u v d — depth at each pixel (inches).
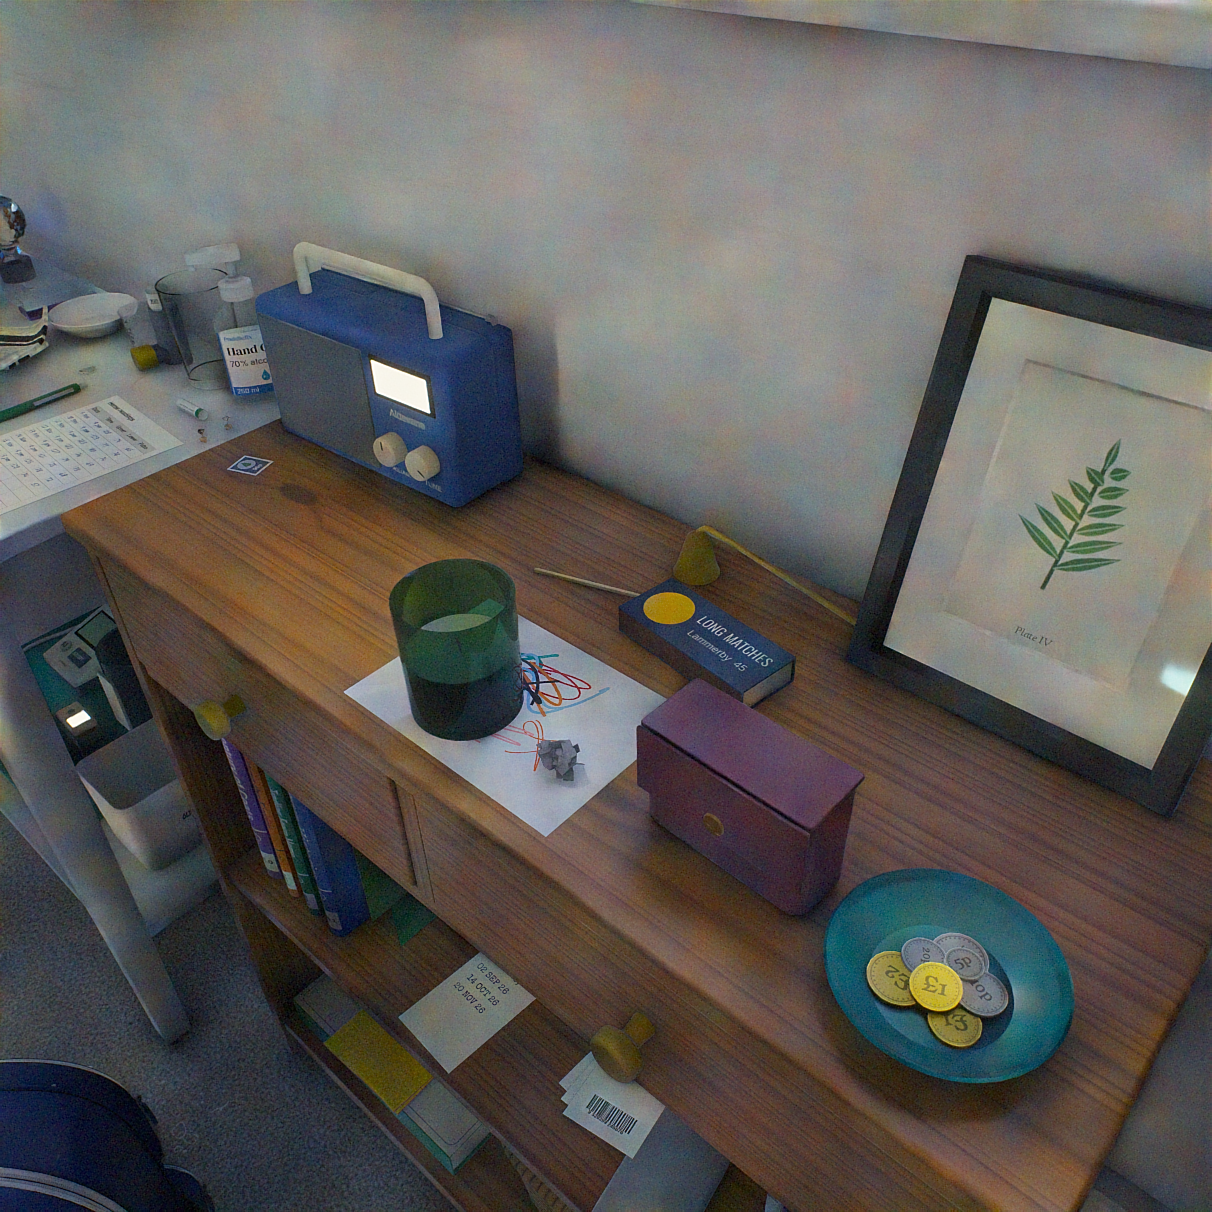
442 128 31.87
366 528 31.93
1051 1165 16.87
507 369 31.40
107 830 53.43
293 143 37.32
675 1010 21.20
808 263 25.56
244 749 33.20
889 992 19.02
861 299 25.06
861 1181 19.41
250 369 41.04
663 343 30.00
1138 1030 18.64
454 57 30.15
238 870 43.17
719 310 28.08
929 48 21.29
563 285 31.60
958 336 22.61
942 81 21.42
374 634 27.90
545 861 21.88
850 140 23.35
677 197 27.24
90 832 43.60
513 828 22.59
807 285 25.88
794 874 19.49
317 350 32.35
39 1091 35.49
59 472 38.11
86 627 63.09
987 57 20.64
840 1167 19.70
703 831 21.33
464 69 30.11
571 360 32.95
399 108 32.73
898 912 20.29
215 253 38.49
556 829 22.54
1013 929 19.71
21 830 53.59
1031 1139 17.20
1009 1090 17.84
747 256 26.65
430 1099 45.39
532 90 28.79
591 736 24.70
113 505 33.31
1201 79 18.47
